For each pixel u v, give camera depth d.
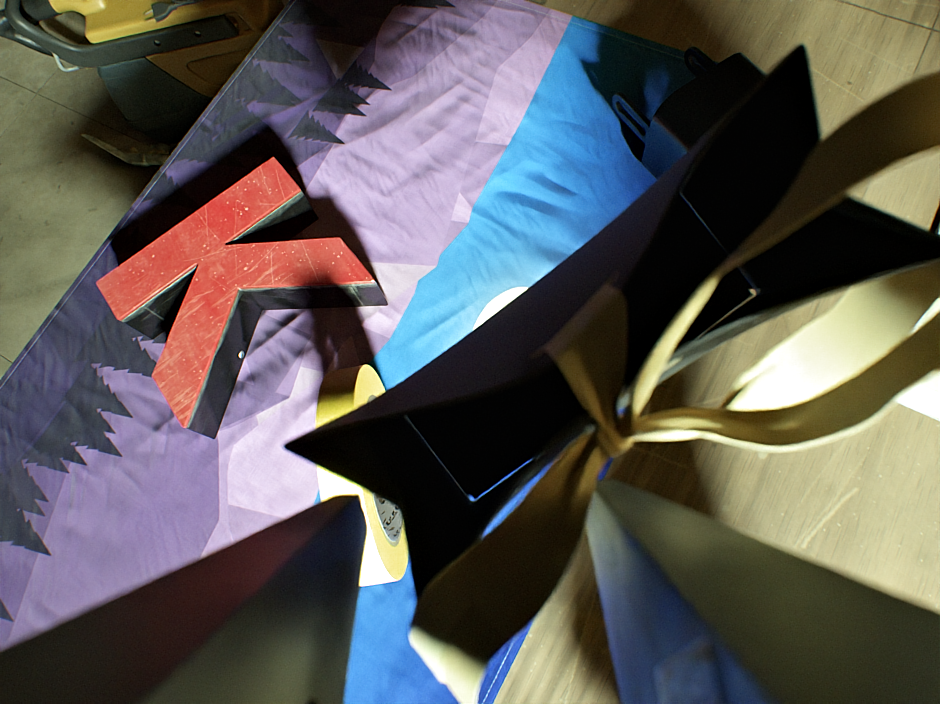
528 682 0.353
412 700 0.356
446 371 0.136
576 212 0.444
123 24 1.215
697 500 0.374
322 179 0.479
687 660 0.060
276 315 0.446
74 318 0.465
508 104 0.481
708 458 0.381
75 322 0.464
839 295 0.404
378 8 0.529
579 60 0.487
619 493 0.109
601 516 0.108
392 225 0.458
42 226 1.503
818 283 0.152
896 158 0.072
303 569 0.087
